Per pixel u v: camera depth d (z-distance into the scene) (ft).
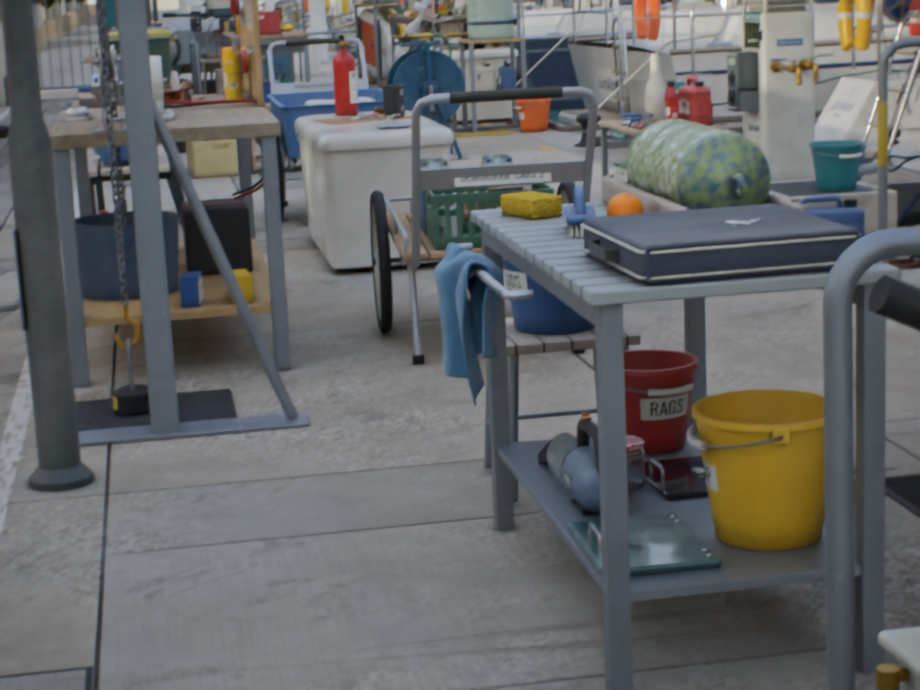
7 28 14.346
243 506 14.328
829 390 5.947
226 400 17.831
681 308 21.617
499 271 12.101
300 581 12.486
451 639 11.273
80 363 18.841
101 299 19.846
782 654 10.808
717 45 48.050
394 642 11.266
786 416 11.196
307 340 20.749
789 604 11.600
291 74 50.639
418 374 18.734
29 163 14.514
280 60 54.598
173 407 16.604
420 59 39.229
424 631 11.431
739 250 9.764
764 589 11.898
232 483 14.997
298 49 46.295
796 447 10.434
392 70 40.148
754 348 19.227
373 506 14.168
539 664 10.802
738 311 21.273
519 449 13.184
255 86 21.376
